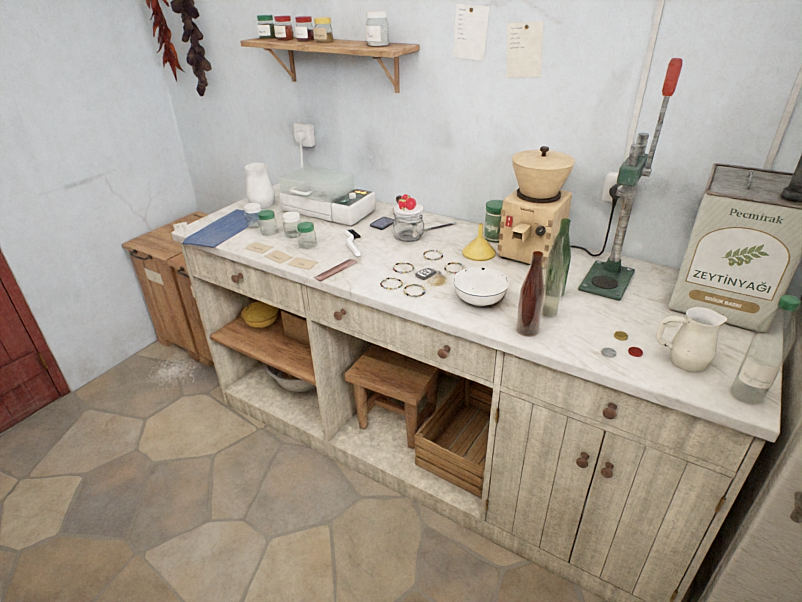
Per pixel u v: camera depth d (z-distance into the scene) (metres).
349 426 2.157
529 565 1.755
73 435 2.284
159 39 2.264
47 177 2.164
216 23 2.149
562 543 1.623
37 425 2.338
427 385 1.928
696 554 1.360
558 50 1.522
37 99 2.056
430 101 1.812
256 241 1.843
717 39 1.318
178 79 2.431
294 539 1.852
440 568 1.752
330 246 1.799
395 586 1.706
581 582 1.674
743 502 1.339
